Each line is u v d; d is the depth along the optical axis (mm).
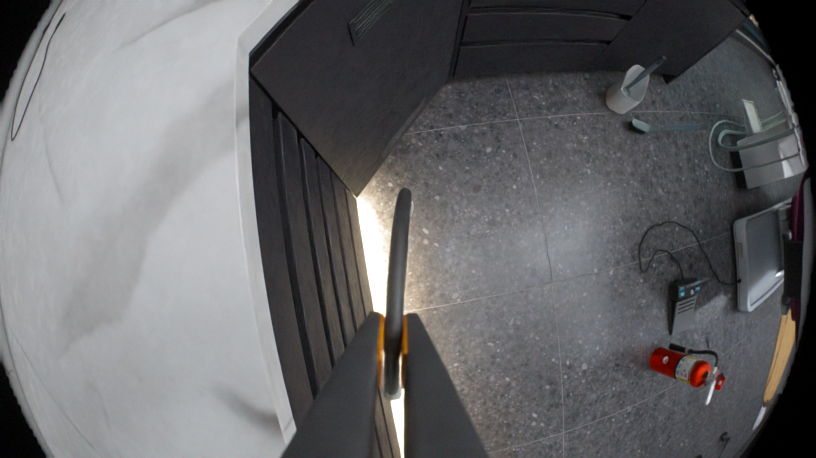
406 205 135
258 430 221
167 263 233
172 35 251
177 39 250
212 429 222
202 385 225
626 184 1172
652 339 1120
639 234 1155
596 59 1021
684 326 1095
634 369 1114
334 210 701
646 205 1163
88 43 261
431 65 859
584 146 1189
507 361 1140
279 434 220
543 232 1171
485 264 1169
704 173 1161
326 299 515
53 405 227
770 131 754
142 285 233
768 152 814
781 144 682
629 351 1121
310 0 342
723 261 1126
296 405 308
